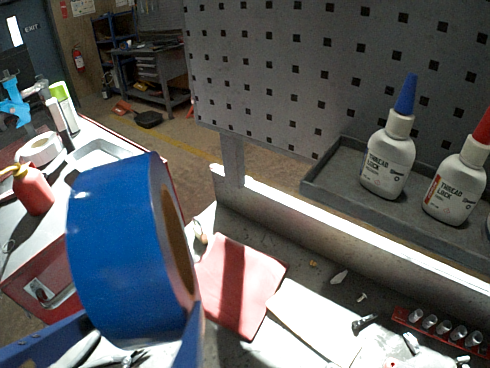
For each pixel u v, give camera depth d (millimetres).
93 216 107
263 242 544
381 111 250
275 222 545
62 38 3086
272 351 363
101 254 101
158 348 363
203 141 2644
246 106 365
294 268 490
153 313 106
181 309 109
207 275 473
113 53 3152
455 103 195
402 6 178
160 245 108
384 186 218
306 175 235
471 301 325
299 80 291
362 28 213
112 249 102
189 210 1864
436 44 178
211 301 430
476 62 163
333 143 279
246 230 571
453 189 176
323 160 264
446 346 326
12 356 51
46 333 73
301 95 301
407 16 181
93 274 98
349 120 280
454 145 215
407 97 171
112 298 99
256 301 429
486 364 279
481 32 146
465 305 337
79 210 107
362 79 244
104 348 352
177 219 204
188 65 388
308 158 350
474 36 152
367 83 243
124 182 119
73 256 98
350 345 357
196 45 353
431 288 371
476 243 176
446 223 197
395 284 422
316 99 292
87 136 821
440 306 376
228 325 394
